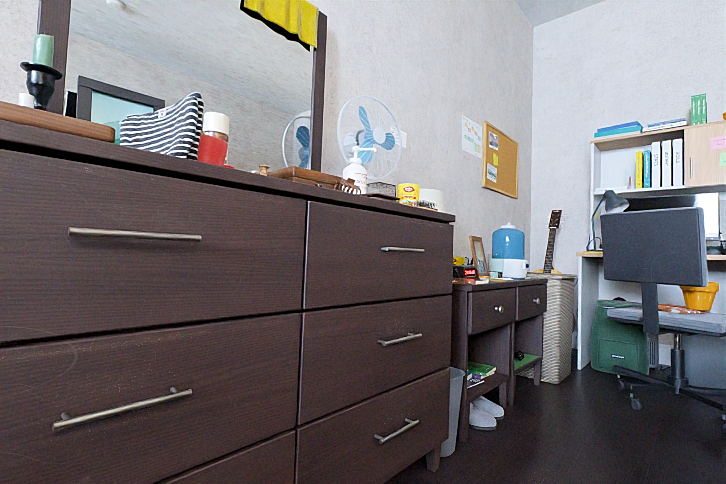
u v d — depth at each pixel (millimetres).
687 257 1529
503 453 1289
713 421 1622
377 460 920
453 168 2180
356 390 865
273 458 696
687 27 2557
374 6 1654
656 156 2392
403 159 1810
